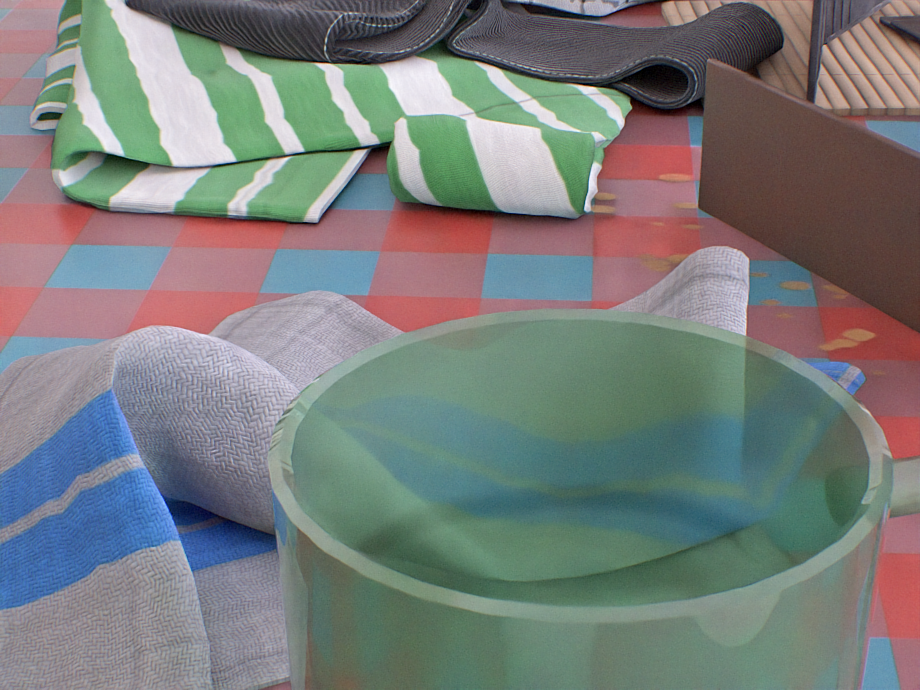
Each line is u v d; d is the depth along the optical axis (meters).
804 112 0.493
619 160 0.587
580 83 0.630
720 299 0.398
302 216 0.540
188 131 0.581
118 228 0.541
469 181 0.537
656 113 0.627
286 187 0.556
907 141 0.601
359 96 0.609
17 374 0.398
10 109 0.638
